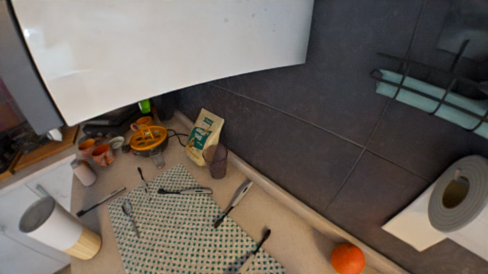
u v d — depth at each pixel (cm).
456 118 8.0
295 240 35.0
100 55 6.6
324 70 22.5
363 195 25.5
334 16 17.8
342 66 20.3
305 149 32.1
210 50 11.8
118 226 34.0
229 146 56.8
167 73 10.1
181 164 56.1
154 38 8.4
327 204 33.5
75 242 22.1
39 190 45.7
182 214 39.8
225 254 31.8
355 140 23.3
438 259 16.3
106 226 33.6
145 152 54.6
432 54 11.6
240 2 11.4
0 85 43.4
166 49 9.3
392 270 22.9
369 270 26.7
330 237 34.1
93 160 54.6
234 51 13.5
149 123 72.7
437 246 16.3
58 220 19.3
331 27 18.8
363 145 22.5
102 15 5.8
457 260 13.6
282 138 35.8
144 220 36.8
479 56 8.0
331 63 21.3
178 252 31.2
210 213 40.7
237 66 14.6
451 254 14.5
